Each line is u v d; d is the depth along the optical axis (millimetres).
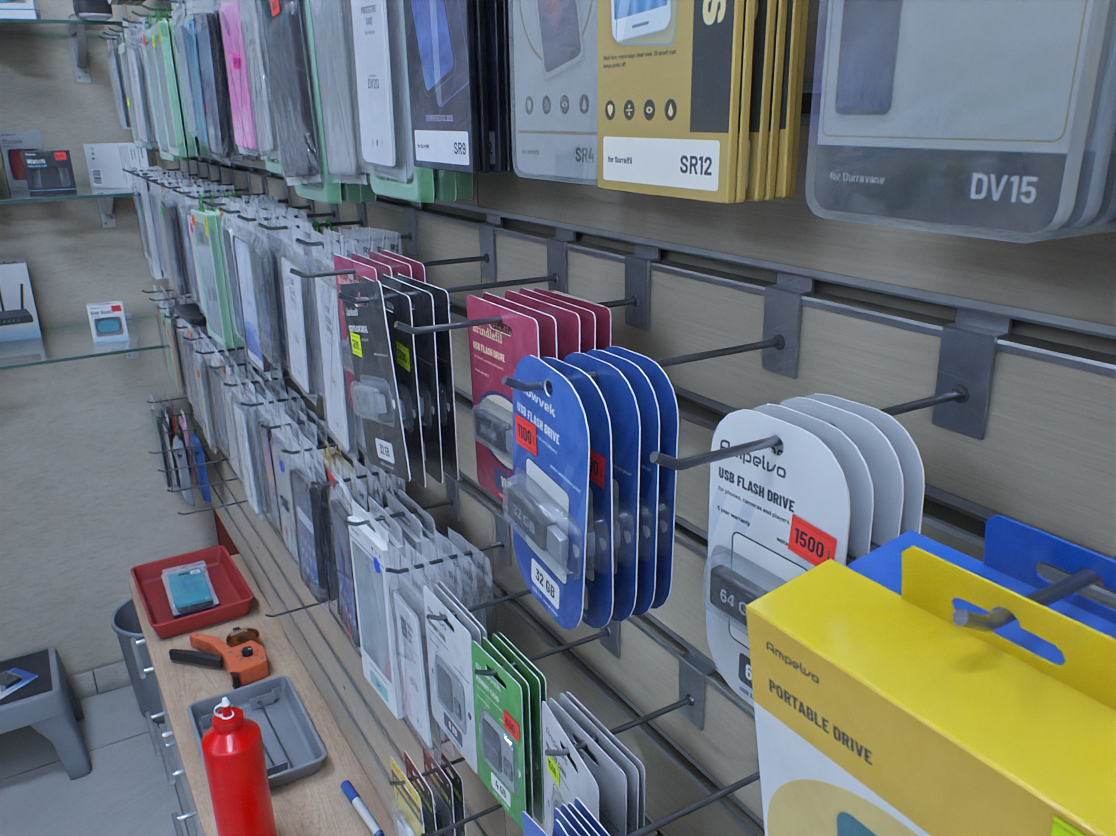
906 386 403
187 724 1640
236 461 1426
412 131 585
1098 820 174
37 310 2241
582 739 559
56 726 2206
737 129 336
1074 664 203
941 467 395
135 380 2405
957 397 374
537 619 784
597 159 411
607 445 382
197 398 1692
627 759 532
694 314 523
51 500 2380
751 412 335
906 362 401
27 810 2153
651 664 636
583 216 605
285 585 1763
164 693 1728
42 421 2317
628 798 539
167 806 2159
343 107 710
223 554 2195
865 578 254
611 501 389
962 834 205
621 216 567
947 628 230
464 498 880
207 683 1756
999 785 190
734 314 493
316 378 1022
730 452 314
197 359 1559
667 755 639
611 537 395
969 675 214
